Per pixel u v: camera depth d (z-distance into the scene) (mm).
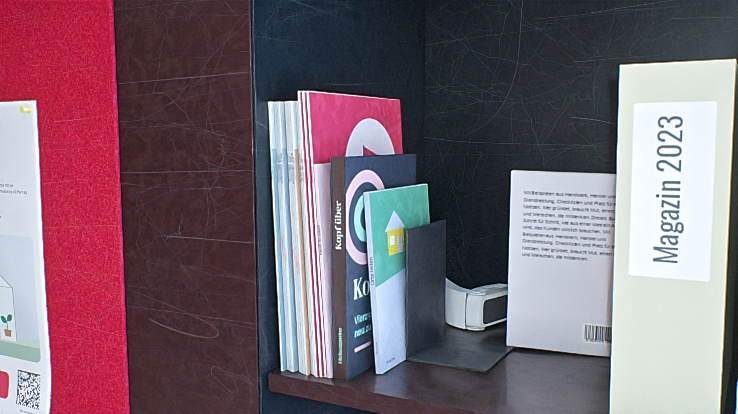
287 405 816
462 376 761
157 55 798
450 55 1077
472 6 1053
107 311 867
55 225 899
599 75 976
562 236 815
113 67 828
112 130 835
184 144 791
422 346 848
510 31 1030
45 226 908
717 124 563
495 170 1059
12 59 910
